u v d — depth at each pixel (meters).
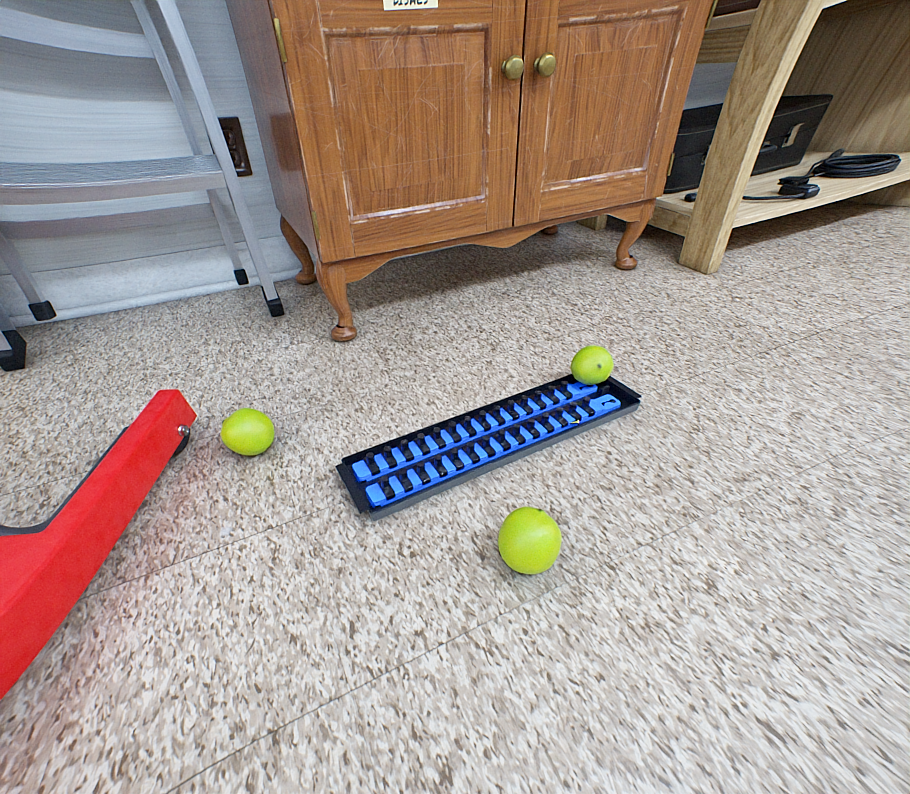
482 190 0.944
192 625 0.526
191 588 0.561
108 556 0.601
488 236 1.014
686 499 0.642
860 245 1.306
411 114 0.815
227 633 0.517
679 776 0.413
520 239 1.052
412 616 0.524
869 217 1.464
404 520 0.625
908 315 1.005
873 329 0.969
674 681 0.467
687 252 1.236
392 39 0.756
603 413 0.780
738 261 1.266
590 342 0.970
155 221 1.033
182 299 1.190
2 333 0.917
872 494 0.643
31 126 0.967
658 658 0.484
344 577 0.564
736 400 0.806
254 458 0.730
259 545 0.604
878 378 0.842
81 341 1.035
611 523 0.613
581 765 0.418
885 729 0.449
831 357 0.898
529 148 0.935
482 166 0.920
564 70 0.892
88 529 0.547
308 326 1.063
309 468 0.708
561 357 0.929
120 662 0.500
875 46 1.507
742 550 0.579
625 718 0.444
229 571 0.577
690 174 1.337
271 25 0.704
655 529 0.605
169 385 0.893
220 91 1.042
